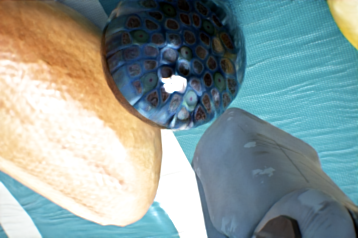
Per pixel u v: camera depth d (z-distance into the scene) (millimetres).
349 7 165
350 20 169
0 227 388
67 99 193
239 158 54
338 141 256
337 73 229
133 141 207
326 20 213
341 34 216
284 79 238
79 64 196
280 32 222
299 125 255
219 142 61
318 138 258
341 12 170
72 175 210
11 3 188
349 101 238
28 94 189
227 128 62
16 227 382
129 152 207
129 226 345
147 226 340
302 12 213
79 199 220
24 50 184
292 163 51
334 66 227
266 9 216
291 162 51
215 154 60
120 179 212
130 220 231
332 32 216
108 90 202
